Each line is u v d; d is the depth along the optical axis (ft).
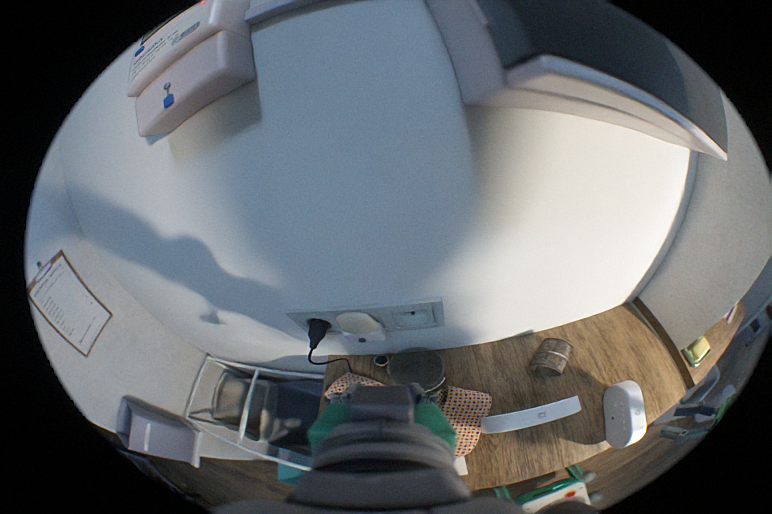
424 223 0.629
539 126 0.408
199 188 0.483
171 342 1.352
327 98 0.362
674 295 0.673
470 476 0.404
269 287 0.817
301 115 0.387
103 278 0.658
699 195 0.369
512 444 0.551
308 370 1.719
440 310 0.894
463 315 0.984
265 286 0.813
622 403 0.410
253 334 1.173
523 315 1.035
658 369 0.519
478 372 1.056
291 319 0.946
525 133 0.429
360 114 0.403
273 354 1.440
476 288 0.844
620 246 0.712
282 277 0.774
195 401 1.155
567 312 1.078
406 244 0.681
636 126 0.252
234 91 0.287
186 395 1.096
